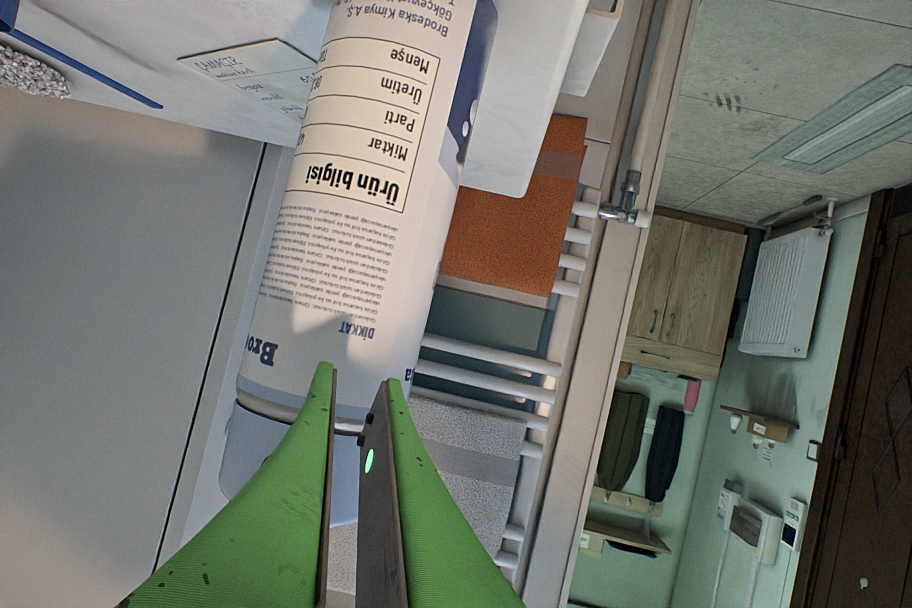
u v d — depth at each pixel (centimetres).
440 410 91.0
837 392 247.5
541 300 101.4
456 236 91.9
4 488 57.0
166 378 57.1
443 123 20.7
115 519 56.4
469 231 91.7
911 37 150.7
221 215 58.0
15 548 56.5
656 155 101.7
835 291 268.9
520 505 91.8
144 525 56.3
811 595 236.5
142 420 57.0
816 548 239.4
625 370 346.6
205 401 57.1
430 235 21.0
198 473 56.6
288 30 29.3
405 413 13.7
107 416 57.1
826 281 278.0
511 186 48.9
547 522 98.3
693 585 340.6
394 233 20.0
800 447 267.6
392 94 19.9
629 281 100.5
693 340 338.2
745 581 287.0
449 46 20.5
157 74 41.3
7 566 56.5
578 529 97.7
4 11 29.6
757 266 324.6
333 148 19.9
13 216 58.7
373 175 19.7
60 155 59.0
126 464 56.7
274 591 8.3
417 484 11.5
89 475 56.8
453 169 21.6
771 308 297.1
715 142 242.1
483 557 10.4
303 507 9.9
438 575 9.6
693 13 102.8
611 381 99.1
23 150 59.1
